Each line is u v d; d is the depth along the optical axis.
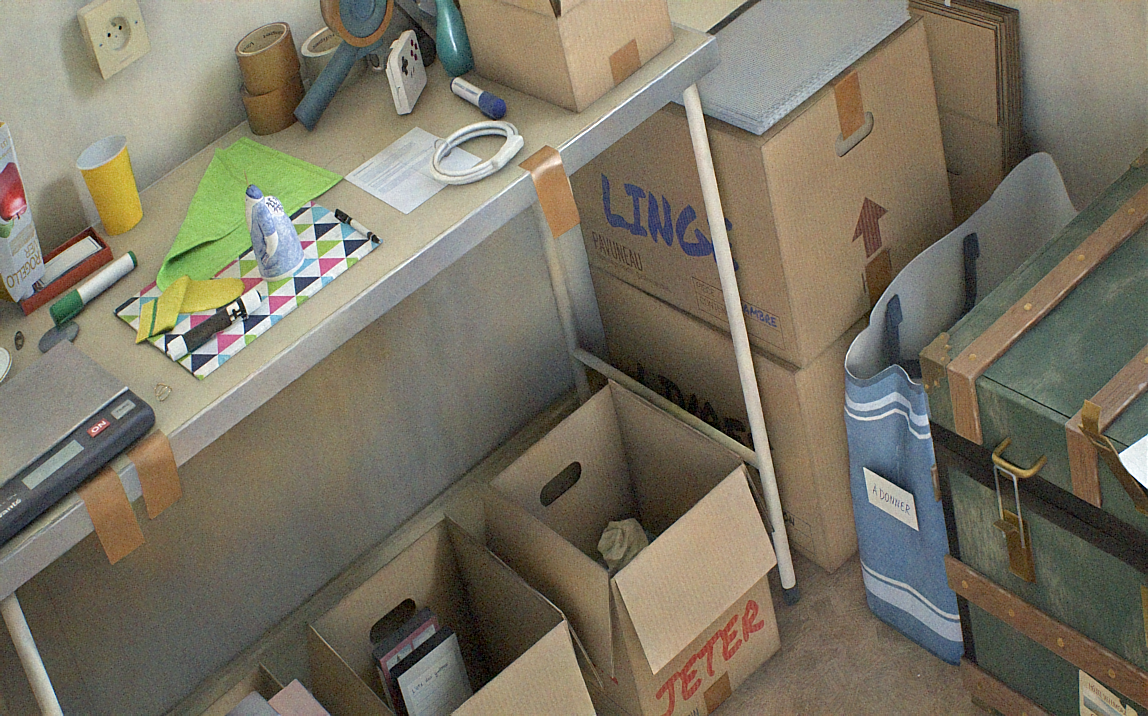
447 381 3.225
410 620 2.872
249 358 2.323
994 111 2.986
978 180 3.057
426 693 2.815
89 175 2.665
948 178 3.114
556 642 2.627
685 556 2.723
